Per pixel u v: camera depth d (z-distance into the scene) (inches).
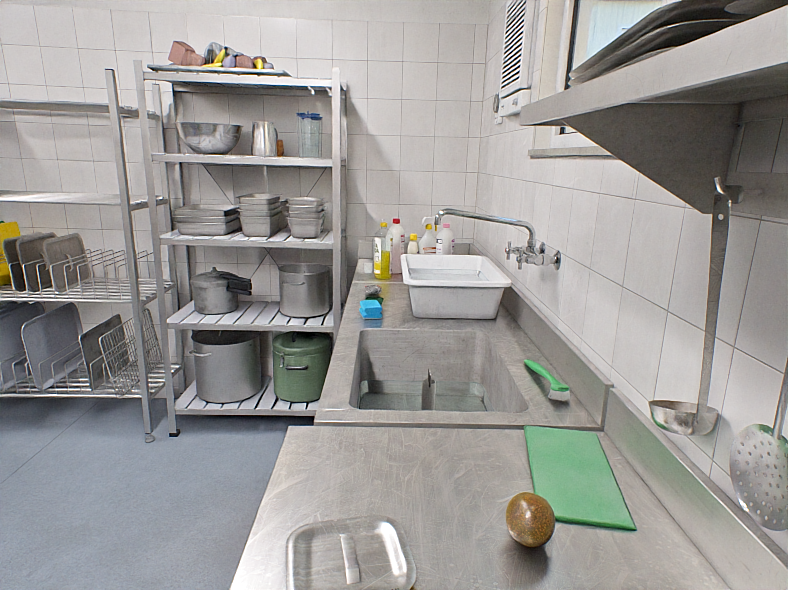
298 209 99.15
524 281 73.82
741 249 29.55
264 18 104.90
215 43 97.28
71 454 101.99
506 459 40.01
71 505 87.69
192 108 108.94
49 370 108.78
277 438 108.67
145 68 106.97
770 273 27.39
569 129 69.56
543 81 69.69
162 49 106.12
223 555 77.31
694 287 33.79
